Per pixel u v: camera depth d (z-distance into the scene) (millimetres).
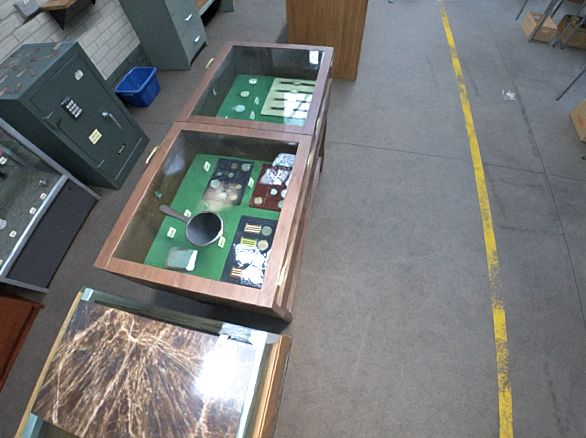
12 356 1335
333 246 1666
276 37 2909
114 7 2052
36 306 1455
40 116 1263
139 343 576
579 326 1362
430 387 1272
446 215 1747
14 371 1321
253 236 878
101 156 1716
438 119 2193
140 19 2212
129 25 2257
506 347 1341
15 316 1311
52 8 1472
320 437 1187
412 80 2460
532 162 1950
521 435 1134
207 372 547
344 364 1344
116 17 2098
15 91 1155
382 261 1609
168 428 495
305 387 1297
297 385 1302
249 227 893
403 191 1849
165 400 520
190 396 524
